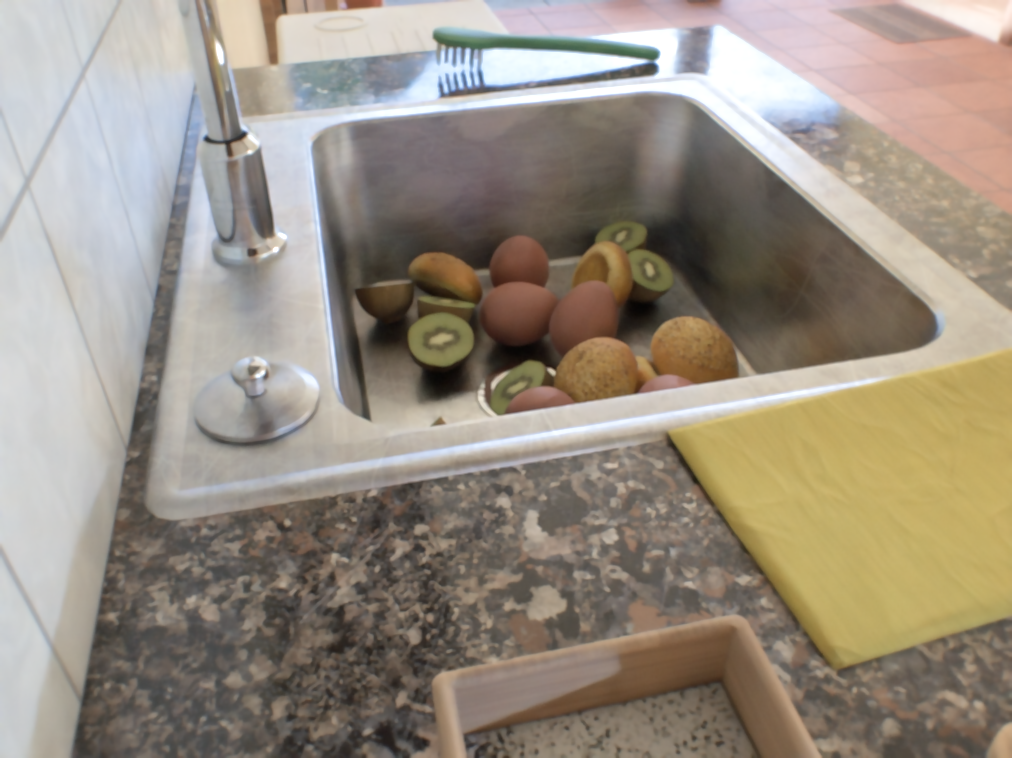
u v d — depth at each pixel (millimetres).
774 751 256
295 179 728
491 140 870
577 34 4214
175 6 878
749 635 271
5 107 357
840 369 500
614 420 469
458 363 786
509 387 732
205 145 579
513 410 658
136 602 382
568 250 952
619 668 273
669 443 457
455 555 399
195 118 854
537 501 426
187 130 829
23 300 345
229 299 578
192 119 852
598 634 363
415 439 461
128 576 394
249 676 351
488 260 938
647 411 475
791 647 356
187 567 398
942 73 3640
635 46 943
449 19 1517
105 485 414
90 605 369
